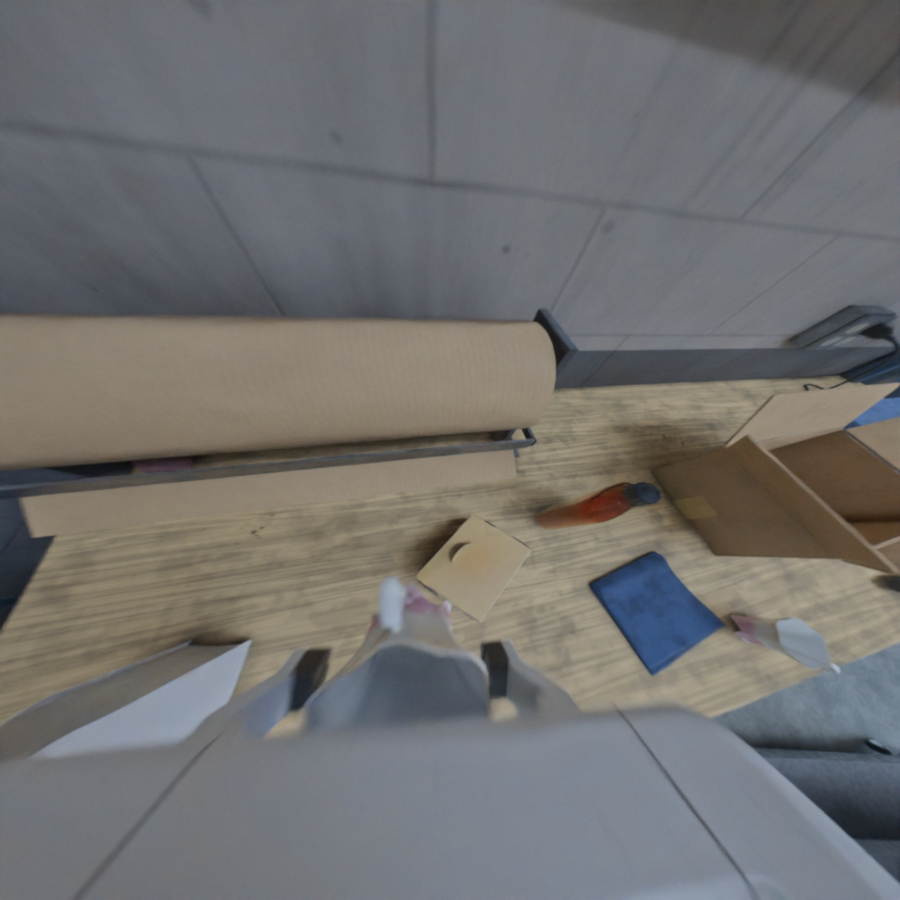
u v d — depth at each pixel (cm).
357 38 17.6
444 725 7.4
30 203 22.3
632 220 31.4
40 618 30.6
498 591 32.9
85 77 17.4
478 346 26.3
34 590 32.0
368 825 5.2
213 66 17.7
